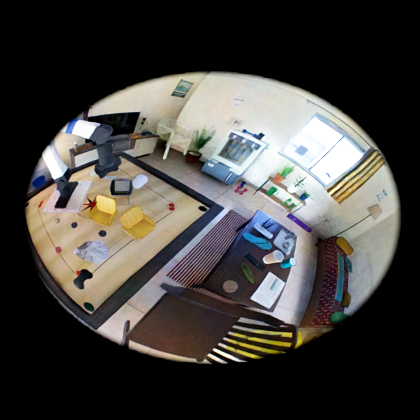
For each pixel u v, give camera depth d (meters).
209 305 0.376
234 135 1.464
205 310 0.518
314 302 1.021
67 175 0.296
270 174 2.023
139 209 0.440
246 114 1.390
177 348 0.283
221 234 1.420
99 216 0.410
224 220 1.568
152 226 0.483
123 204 0.497
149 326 0.353
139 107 1.016
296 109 0.967
